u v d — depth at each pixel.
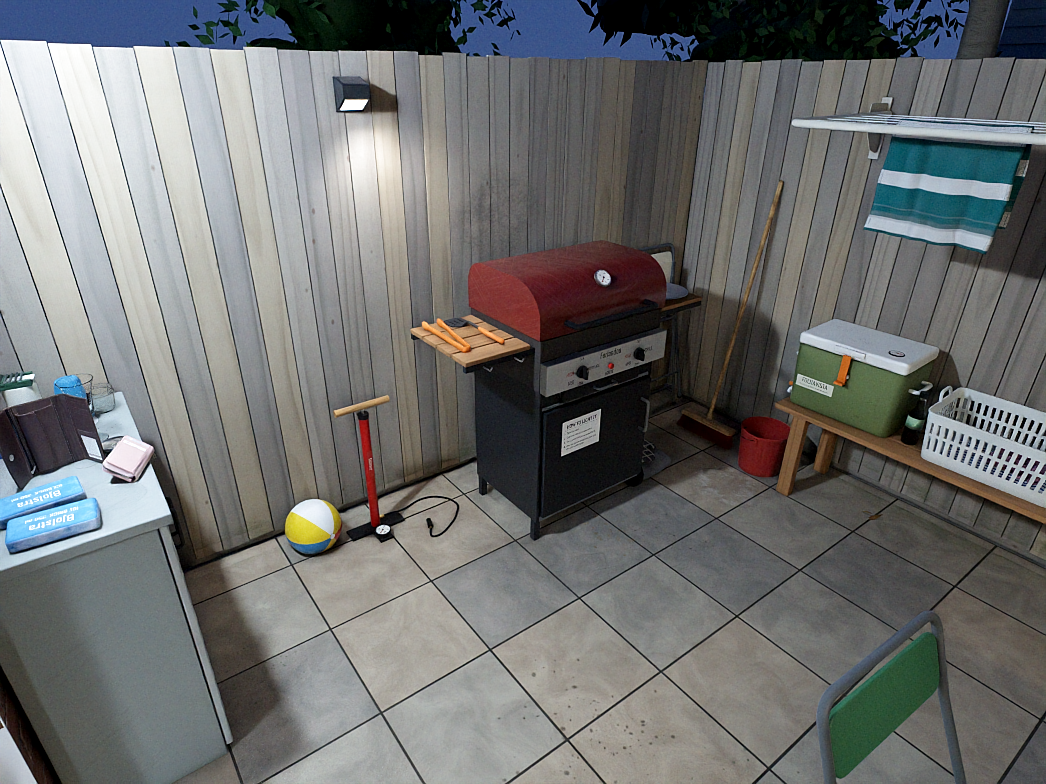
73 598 1.381
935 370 2.637
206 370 2.212
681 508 2.830
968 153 1.919
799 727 1.884
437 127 2.390
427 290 2.630
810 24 3.657
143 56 1.788
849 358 2.512
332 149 2.192
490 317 2.419
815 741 1.845
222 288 2.145
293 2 3.140
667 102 3.040
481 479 2.865
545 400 2.336
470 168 2.537
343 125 2.184
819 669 2.068
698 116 3.199
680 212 3.387
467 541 2.620
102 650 1.464
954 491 2.703
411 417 2.821
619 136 2.938
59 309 1.891
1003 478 2.198
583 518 2.761
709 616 2.267
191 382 2.197
